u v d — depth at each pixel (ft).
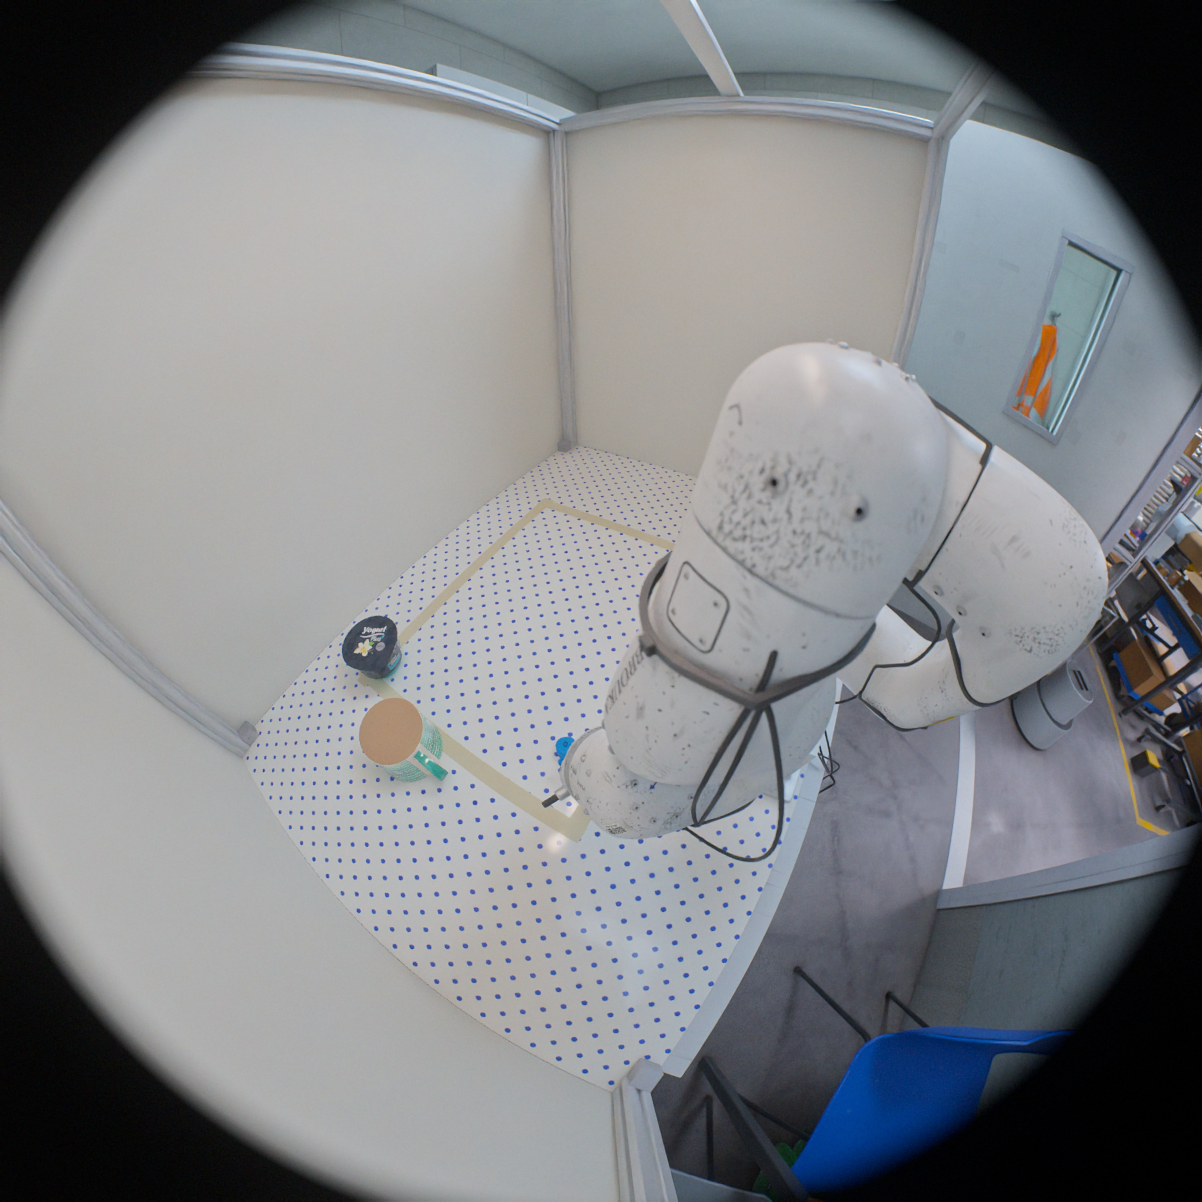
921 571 0.403
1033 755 3.022
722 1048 1.639
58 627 0.412
